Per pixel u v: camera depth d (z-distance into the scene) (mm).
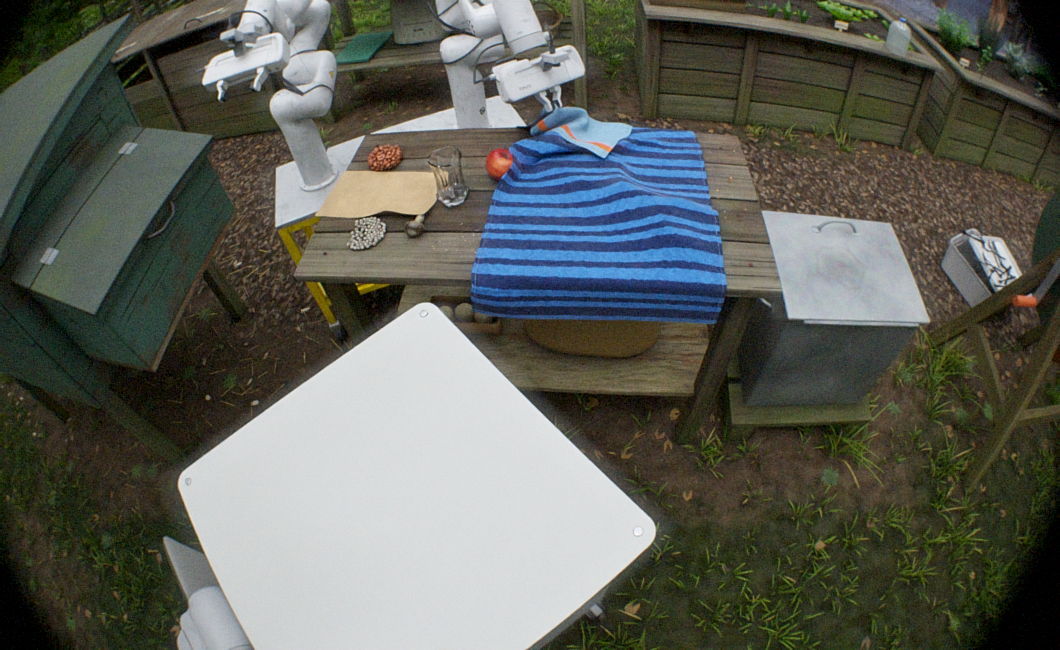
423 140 1217
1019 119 1813
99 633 1064
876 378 1204
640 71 2530
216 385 1712
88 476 1468
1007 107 1777
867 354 1122
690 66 2218
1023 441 1188
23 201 778
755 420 1345
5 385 1779
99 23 3523
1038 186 2052
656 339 1323
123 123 1161
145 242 984
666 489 1373
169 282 1107
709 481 1369
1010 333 1481
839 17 2013
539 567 495
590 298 922
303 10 1091
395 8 2389
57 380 1046
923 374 1459
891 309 1014
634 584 1205
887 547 1131
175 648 1086
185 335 1877
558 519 527
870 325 1006
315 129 1338
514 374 1333
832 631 1019
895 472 1271
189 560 577
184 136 1166
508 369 1344
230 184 2503
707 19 1933
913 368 1468
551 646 1130
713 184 1035
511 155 1063
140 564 1263
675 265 889
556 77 1020
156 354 1060
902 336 1048
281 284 1994
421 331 696
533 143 1073
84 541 1262
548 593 477
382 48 2573
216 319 1914
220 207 1300
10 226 744
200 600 455
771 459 1381
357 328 1153
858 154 2236
